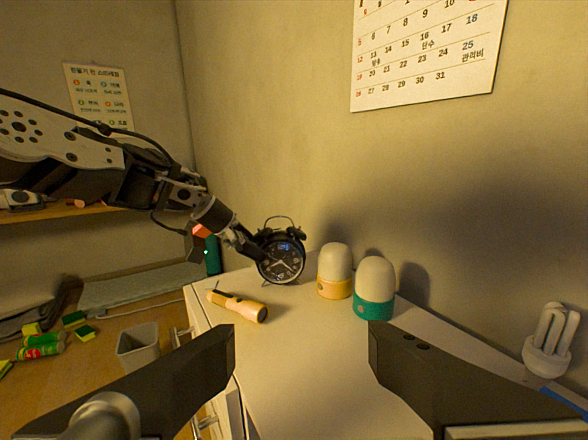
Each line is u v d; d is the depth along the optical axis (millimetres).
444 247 474
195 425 424
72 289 1953
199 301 525
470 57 379
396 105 498
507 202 379
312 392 322
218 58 1296
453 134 425
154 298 1836
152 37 1854
